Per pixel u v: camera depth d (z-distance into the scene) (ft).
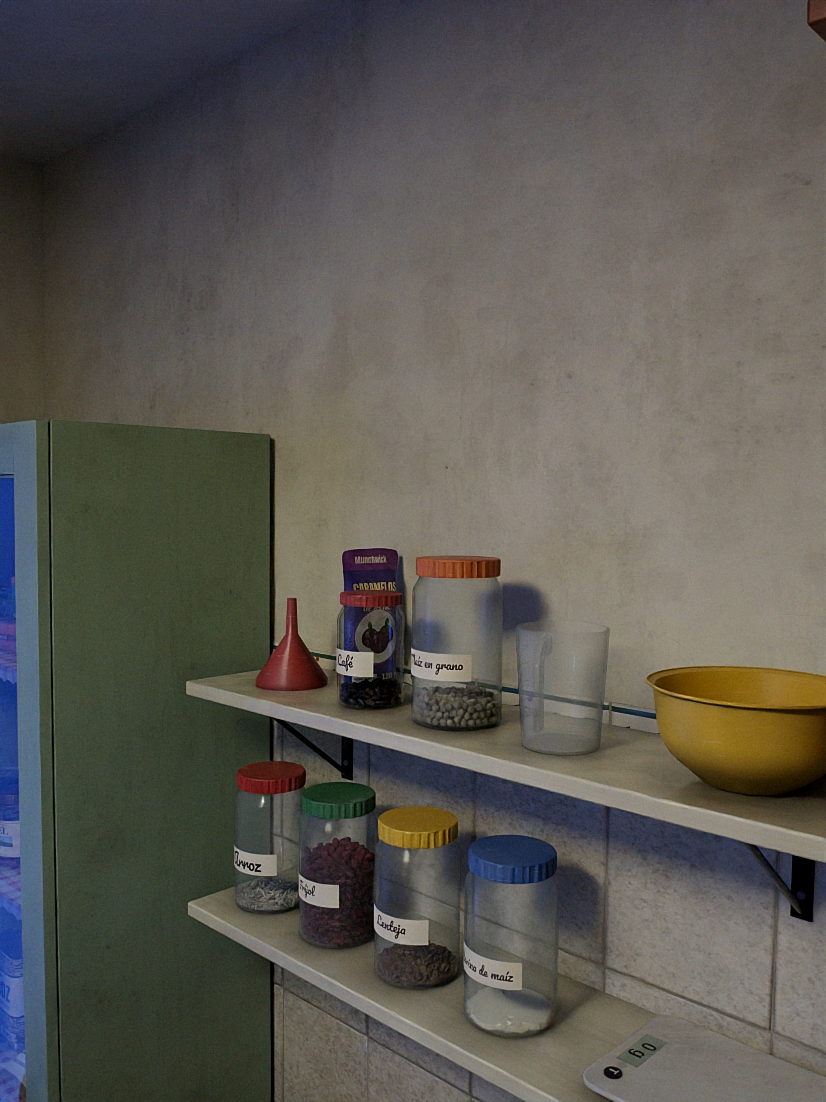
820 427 3.010
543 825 3.808
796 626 3.083
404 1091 4.416
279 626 4.985
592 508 3.617
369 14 4.379
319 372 4.700
